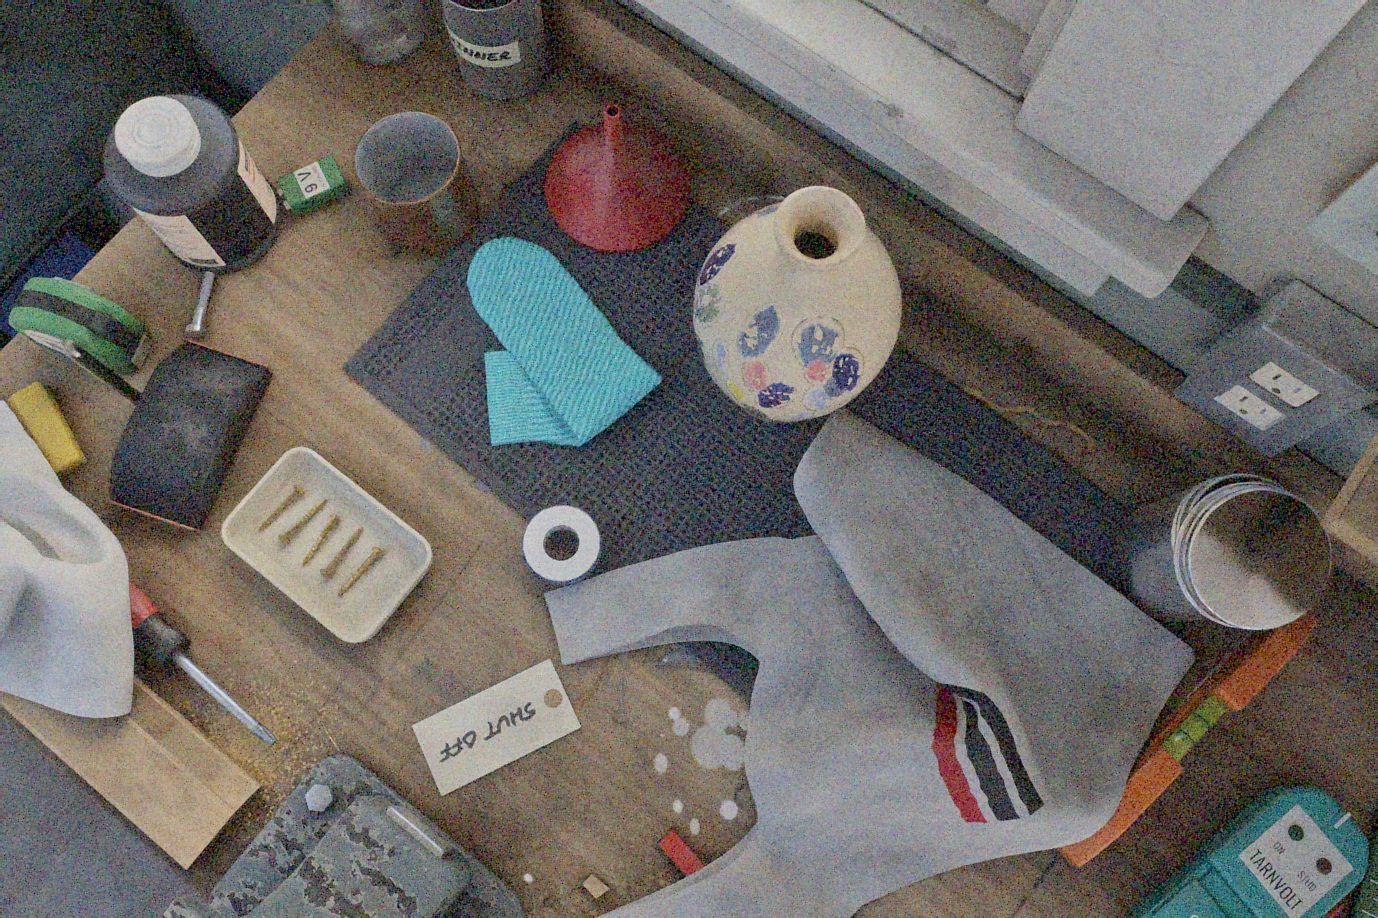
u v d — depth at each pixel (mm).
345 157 889
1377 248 545
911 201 802
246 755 762
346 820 683
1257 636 764
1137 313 749
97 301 792
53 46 1533
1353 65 502
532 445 820
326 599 788
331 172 865
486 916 721
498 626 787
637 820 752
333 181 863
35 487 775
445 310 850
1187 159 581
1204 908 709
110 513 809
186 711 770
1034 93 614
